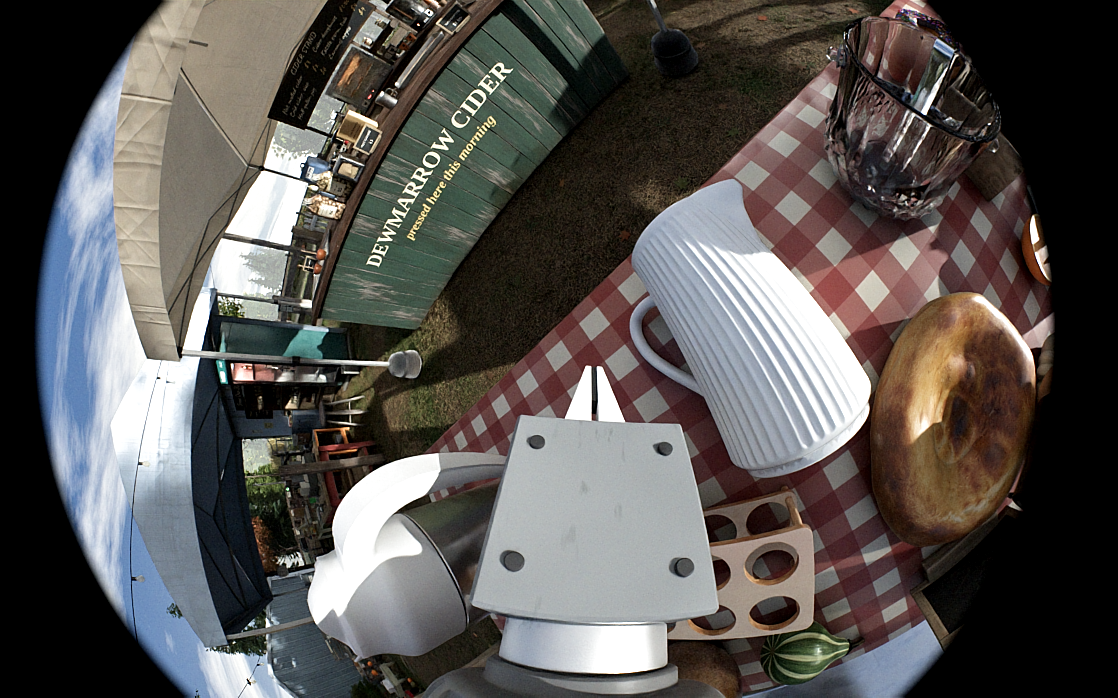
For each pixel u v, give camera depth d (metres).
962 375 0.062
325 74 1.660
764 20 0.669
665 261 0.177
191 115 0.646
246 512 3.052
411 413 2.259
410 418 2.275
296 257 3.792
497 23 0.757
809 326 0.115
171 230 0.787
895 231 0.119
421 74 0.883
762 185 0.203
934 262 0.092
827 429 0.094
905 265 0.115
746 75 0.823
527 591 0.057
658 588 0.055
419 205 1.404
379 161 1.077
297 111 1.791
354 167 1.056
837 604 0.101
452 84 0.940
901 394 0.098
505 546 0.069
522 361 0.367
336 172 1.014
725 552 0.134
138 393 0.786
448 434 0.457
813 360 0.107
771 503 0.178
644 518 0.075
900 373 0.102
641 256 0.200
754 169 0.206
